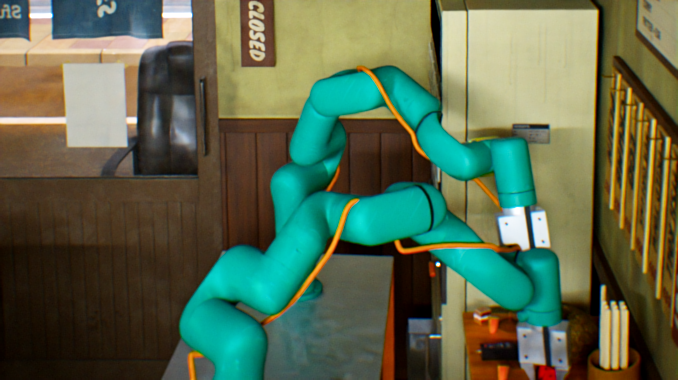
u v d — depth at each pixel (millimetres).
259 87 3741
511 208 2233
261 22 3670
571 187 2702
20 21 3940
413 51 3686
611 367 2160
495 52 2647
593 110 2661
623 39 2442
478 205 2725
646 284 2254
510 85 2661
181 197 3901
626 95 2297
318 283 2717
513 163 2225
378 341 2461
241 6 3666
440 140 2266
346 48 3697
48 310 4026
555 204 2713
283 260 1950
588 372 2161
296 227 1978
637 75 2309
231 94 3751
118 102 3866
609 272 2584
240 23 3675
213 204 3836
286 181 2602
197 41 3787
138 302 4000
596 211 2776
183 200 3903
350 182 3790
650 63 2196
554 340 2191
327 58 3707
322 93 2428
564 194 2706
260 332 1903
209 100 3826
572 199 2708
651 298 2214
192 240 3942
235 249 2017
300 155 2582
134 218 3938
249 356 1887
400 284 3850
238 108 3760
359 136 3754
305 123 2557
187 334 1957
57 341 4047
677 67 1937
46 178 3926
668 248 1954
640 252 2158
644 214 2129
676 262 1872
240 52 3721
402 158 3760
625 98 2306
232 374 1887
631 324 2347
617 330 2127
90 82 3857
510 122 2679
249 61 3692
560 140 2680
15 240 3980
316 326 2530
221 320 1914
